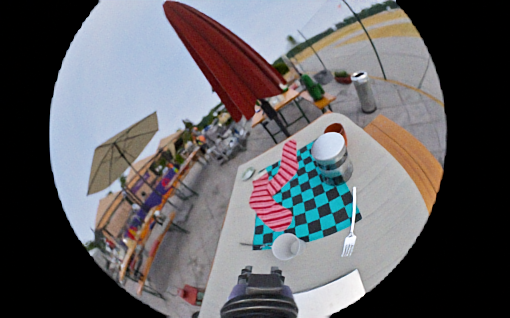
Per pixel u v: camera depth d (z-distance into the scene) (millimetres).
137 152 2819
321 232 212
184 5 591
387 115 792
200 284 583
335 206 244
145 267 550
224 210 1734
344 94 1814
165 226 1394
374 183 188
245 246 313
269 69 916
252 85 775
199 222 1825
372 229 110
